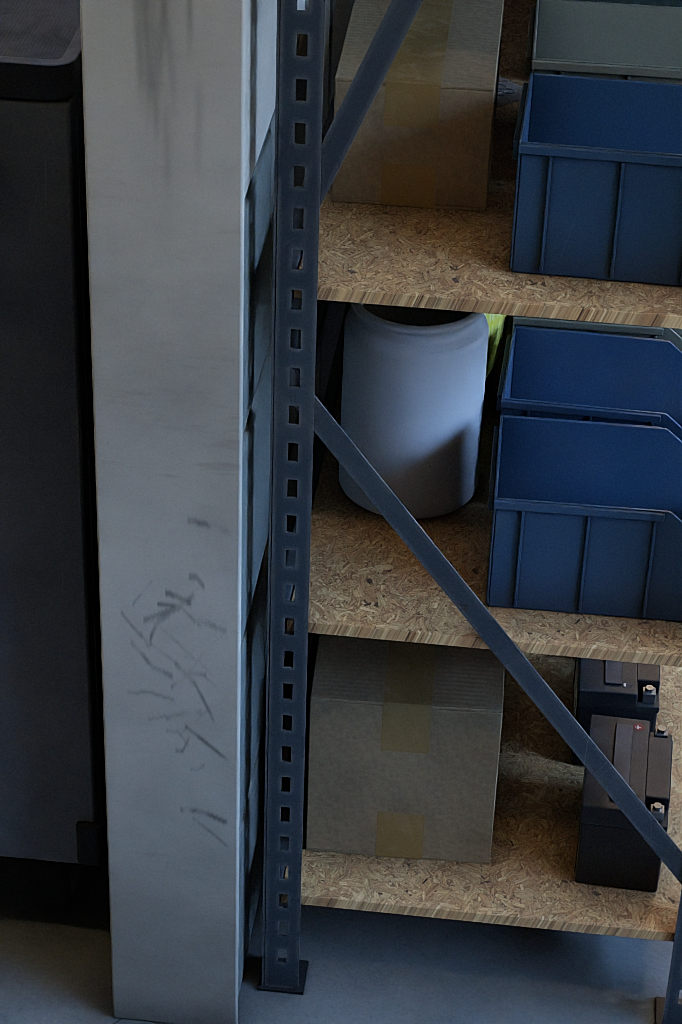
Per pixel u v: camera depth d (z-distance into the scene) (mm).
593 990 2445
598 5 2215
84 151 1994
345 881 2382
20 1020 2385
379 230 2075
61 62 1900
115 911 2309
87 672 2238
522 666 2172
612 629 2180
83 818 2339
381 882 2382
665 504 2293
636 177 1950
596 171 1952
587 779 2364
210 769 2196
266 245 2095
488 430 2470
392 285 1989
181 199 1875
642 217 1969
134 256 1908
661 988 2450
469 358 2240
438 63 2086
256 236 2017
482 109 2056
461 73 2069
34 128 1932
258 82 1942
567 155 1943
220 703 2151
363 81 1874
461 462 2303
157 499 2036
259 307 2081
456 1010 2415
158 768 2202
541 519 2144
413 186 2103
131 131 1848
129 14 1794
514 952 2488
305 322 1997
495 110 2226
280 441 2065
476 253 2043
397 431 2263
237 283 1911
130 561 2075
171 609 2099
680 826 2468
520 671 2175
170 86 1823
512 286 1994
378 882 2382
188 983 2351
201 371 1960
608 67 2091
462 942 2498
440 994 2433
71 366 2053
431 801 2369
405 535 2107
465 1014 2410
